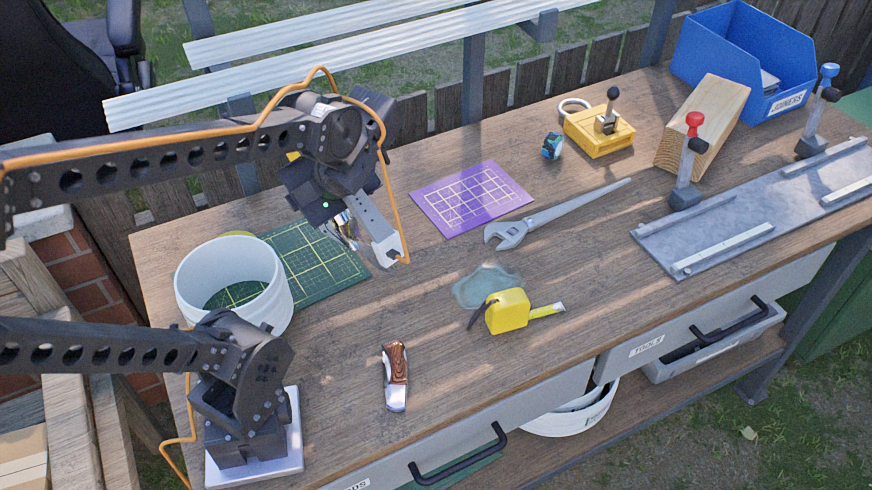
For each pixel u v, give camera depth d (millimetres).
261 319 865
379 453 811
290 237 1055
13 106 1589
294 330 933
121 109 784
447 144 1219
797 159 1177
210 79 827
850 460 1600
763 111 1223
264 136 628
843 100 1777
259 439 740
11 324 449
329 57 867
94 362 533
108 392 1309
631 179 1145
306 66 844
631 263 1012
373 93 747
